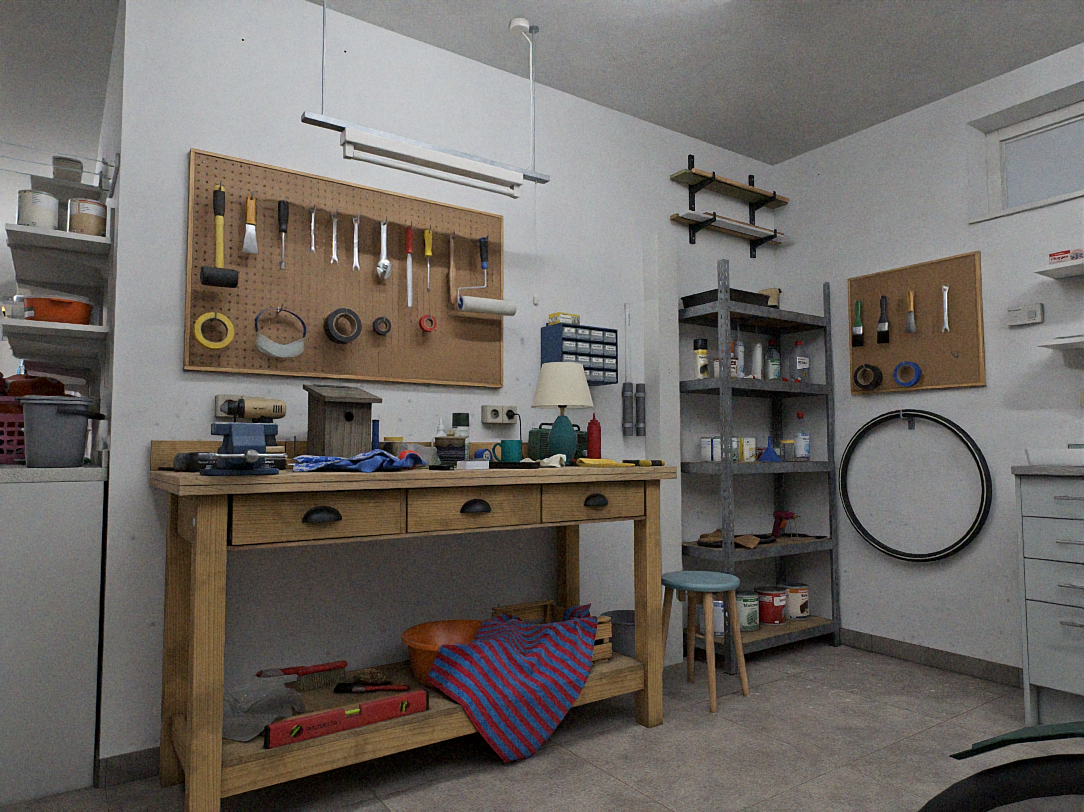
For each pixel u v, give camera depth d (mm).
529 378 2916
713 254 3595
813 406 3648
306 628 2356
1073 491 2344
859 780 2044
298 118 2430
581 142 3140
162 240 2172
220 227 2176
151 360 2139
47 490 1994
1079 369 2703
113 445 2071
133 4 2161
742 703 2667
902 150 3304
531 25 2612
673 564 3187
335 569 2422
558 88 3068
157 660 2107
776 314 3305
